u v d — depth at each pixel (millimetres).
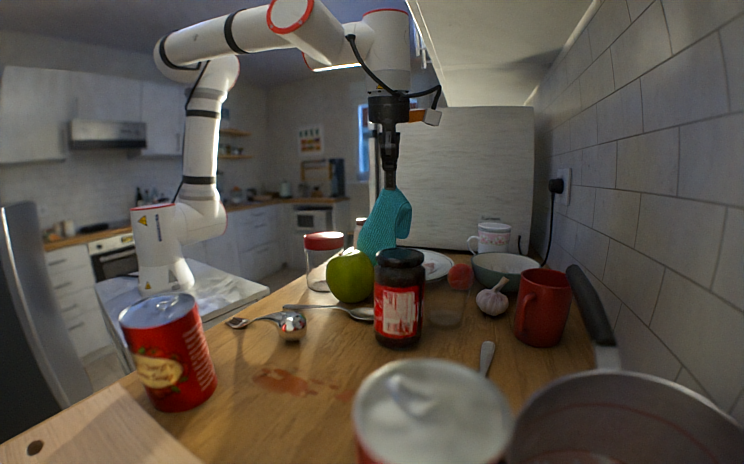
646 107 207
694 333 130
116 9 1136
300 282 608
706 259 128
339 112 3166
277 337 386
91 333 1299
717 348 99
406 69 399
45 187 1301
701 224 136
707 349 110
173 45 400
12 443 97
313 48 365
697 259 139
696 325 129
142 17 1335
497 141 681
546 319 307
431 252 727
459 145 727
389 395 145
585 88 375
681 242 164
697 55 107
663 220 194
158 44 417
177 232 580
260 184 3653
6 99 785
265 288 613
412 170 797
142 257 527
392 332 342
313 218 3101
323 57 401
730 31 62
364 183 3049
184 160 619
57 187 1392
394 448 108
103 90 1413
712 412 71
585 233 416
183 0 1302
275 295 538
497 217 723
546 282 364
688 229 154
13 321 545
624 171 277
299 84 3304
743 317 79
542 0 307
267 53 2401
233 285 628
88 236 1295
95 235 1340
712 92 102
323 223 3111
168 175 2364
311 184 3517
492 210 725
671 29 129
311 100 3283
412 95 404
